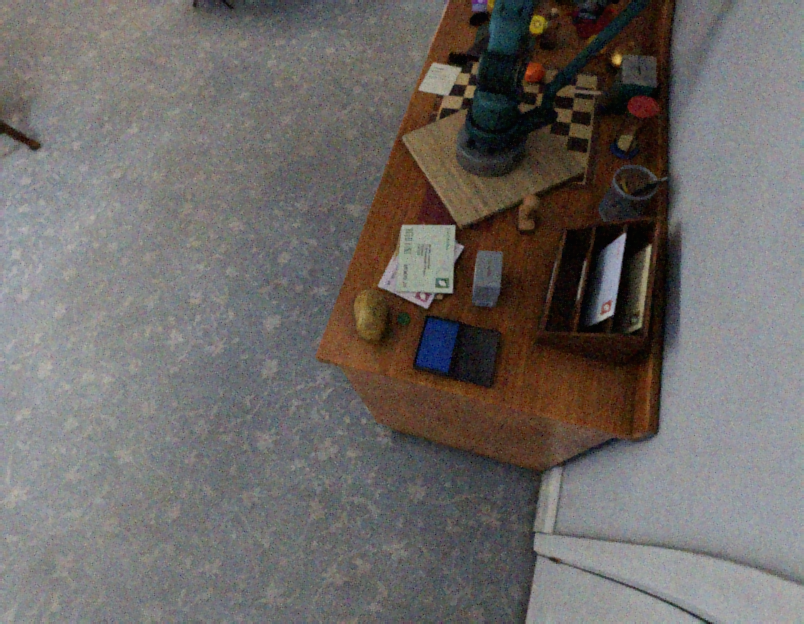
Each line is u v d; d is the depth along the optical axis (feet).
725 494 1.548
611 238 2.747
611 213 2.908
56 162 7.520
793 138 1.660
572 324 2.509
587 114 3.434
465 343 2.733
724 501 1.545
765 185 1.724
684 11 3.320
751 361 1.564
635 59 3.239
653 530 2.012
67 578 4.655
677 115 2.915
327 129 7.080
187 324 5.828
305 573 4.442
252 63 8.030
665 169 2.902
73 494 5.023
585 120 3.409
